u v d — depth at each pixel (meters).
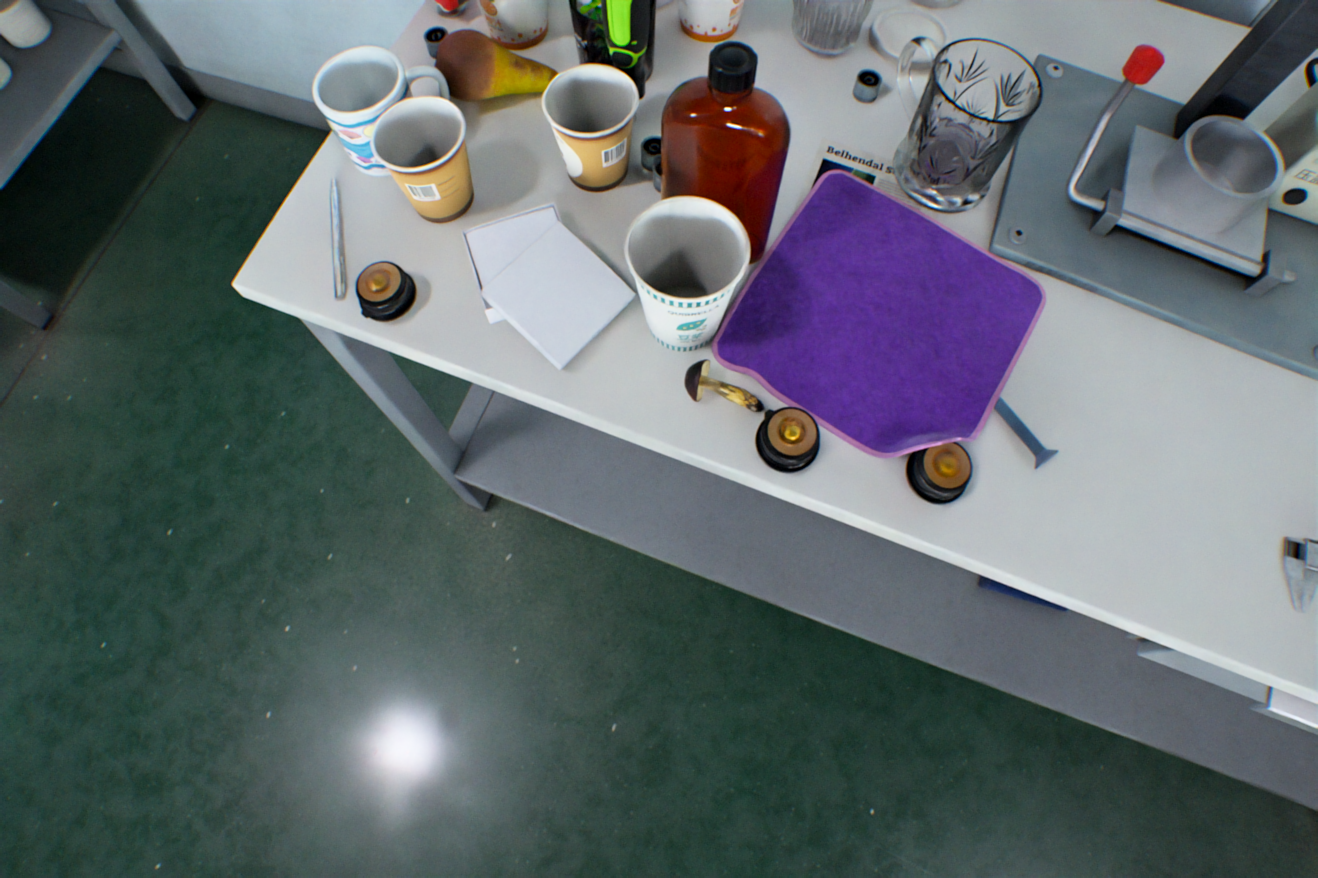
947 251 0.674
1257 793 1.300
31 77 1.474
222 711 1.372
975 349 0.645
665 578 1.442
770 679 1.384
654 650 1.403
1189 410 0.628
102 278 1.664
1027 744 1.338
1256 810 1.291
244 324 1.618
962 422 0.623
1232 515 0.599
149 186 1.741
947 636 1.158
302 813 1.317
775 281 0.664
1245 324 0.638
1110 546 0.593
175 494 1.502
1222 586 0.582
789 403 0.631
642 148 0.688
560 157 0.712
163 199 1.727
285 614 1.428
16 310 1.539
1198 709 1.114
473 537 1.470
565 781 1.334
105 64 1.847
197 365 1.590
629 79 0.626
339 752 1.351
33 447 1.539
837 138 0.716
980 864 1.277
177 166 1.757
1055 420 0.627
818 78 0.740
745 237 0.553
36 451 1.536
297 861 1.292
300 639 1.413
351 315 0.664
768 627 1.412
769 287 0.663
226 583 1.446
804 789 1.325
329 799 1.325
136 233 1.700
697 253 0.620
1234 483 0.608
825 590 1.183
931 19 0.755
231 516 1.487
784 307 0.653
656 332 0.629
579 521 1.221
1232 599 0.578
